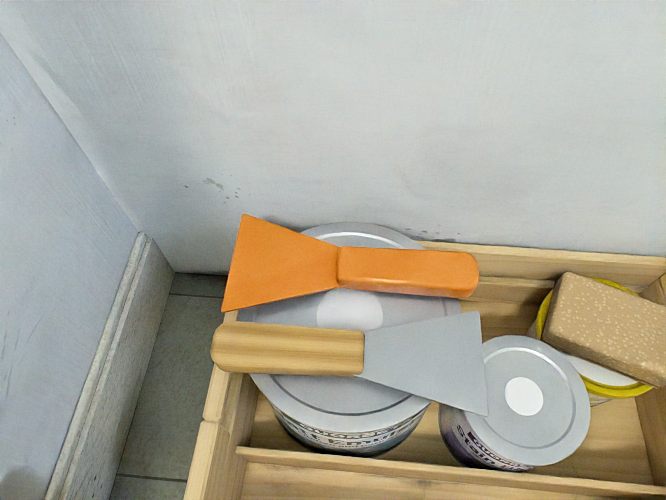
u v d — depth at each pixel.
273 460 0.424
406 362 0.334
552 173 0.384
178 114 0.365
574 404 0.373
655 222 0.427
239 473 0.425
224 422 0.392
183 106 0.357
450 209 0.438
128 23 0.301
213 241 0.527
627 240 0.455
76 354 0.424
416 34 0.289
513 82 0.313
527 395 0.377
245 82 0.333
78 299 0.421
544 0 0.265
